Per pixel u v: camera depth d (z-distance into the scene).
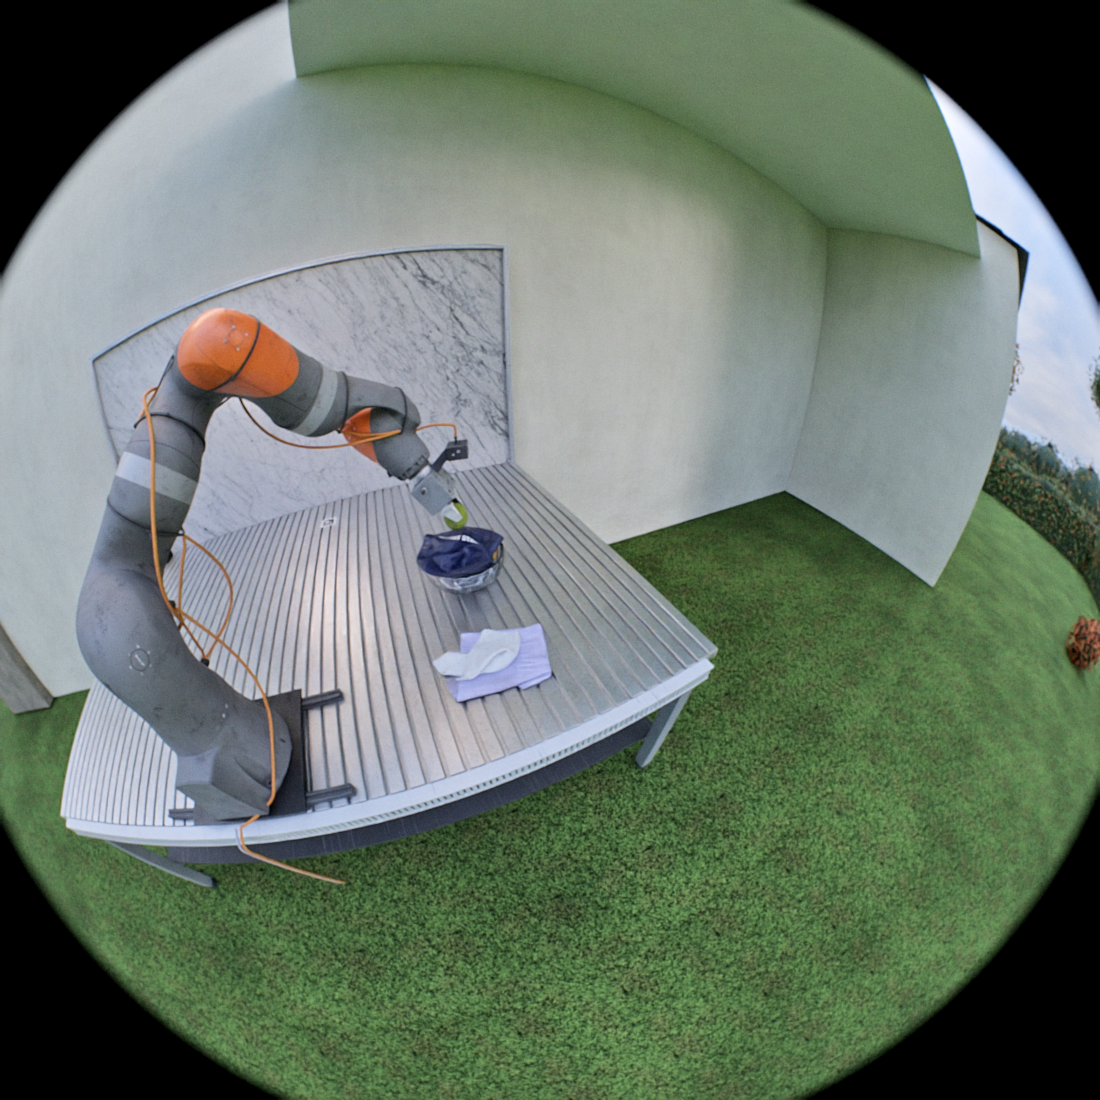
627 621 0.838
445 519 0.814
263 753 0.433
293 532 1.197
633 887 0.802
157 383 0.751
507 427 1.607
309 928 0.563
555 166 0.996
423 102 0.607
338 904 0.675
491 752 0.571
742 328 1.905
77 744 0.291
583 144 0.948
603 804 1.066
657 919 0.695
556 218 1.162
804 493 3.010
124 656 0.211
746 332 1.937
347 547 1.118
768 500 3.041
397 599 0.902
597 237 1.277
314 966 0.442
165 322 0.651
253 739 0.425
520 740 0.592
